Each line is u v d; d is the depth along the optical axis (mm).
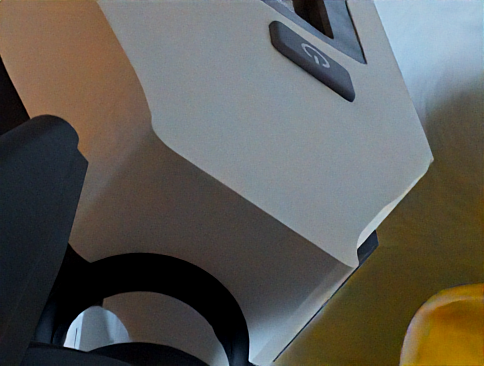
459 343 176
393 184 116
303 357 223
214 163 92
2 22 111
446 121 205
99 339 86
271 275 93
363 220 103
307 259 93
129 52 98
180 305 90
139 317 87
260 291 94
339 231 98
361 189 109
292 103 115
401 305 219
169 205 91
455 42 199
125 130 93
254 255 93
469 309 178
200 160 91
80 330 88
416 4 196
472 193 210
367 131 124
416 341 181
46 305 93
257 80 113
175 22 111
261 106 109
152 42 103
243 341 95
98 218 91
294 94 117
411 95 202
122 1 106
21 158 52
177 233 92
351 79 135
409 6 196
